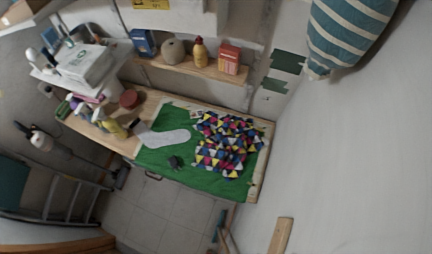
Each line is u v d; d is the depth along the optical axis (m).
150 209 1.380
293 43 0.437
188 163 0.730
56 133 0.866
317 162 0.289
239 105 0.820
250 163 0.732
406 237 0.064
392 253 0.069
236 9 0.402
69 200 0.969
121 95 0.834
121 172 1.469
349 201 0.162
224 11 0.381
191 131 0.795
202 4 0.307
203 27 0.384
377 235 0.097
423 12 0.067
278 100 0.689
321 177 0.255
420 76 0.087
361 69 0.202
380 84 0.154
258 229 0.499
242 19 0.426
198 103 0.863
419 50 0.085
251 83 0.637
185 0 0.325
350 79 0.233
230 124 0.750
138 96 0.884
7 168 0.469
